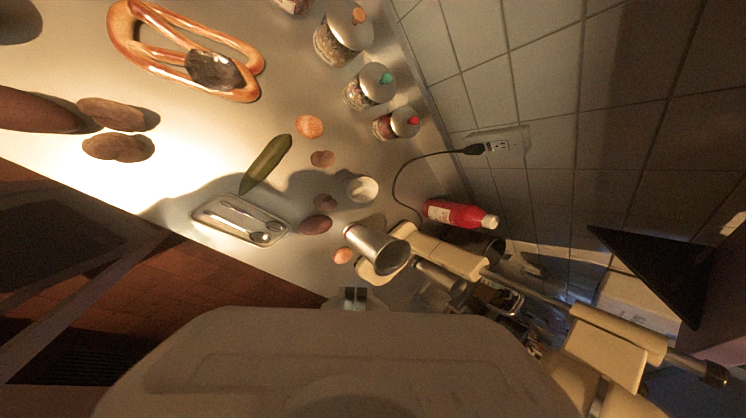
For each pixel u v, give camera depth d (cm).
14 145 22.0
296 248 43.8
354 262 54.3
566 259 62.9
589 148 33.3
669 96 23.7
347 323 11.6
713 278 28.8
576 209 45.0
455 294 57.9
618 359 23.7
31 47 21.1
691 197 30.3
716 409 87.5
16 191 48.7
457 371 9.0
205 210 32.5
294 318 11.8
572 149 35.0
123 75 24.9
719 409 85.7
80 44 22.7
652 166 30.1
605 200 39.0
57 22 21.6
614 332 25.9
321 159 38.6
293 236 42.7
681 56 21.0
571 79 27.6
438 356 9.6
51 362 74.6
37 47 21.3
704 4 18.2
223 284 117.8
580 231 49.7
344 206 48.0
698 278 30.6
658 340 23.7
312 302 157.1
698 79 21.5
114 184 26.8
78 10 22.1
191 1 26.5
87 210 68.4
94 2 22.5
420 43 36.0
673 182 30.1
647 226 38.2
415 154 57.0
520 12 25.4
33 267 59.1
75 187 25.0
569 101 29.8
